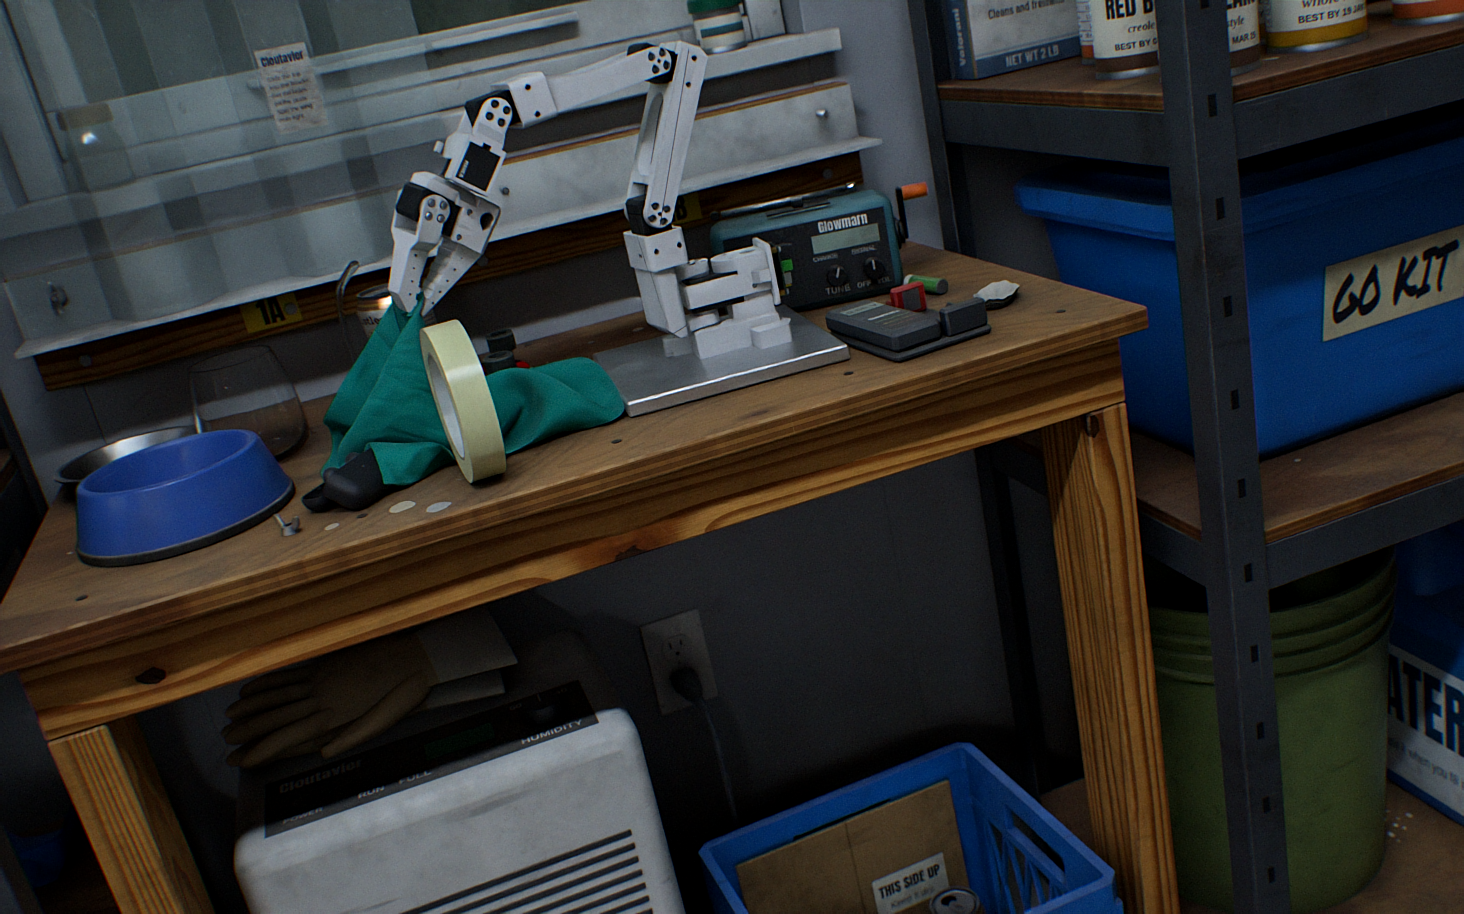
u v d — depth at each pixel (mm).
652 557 1505
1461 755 1466
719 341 1142
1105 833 1339
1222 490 1098
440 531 946
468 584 994
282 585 920
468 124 1047
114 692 932
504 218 1317
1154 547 1233
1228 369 1066
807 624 1593
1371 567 1443
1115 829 1315
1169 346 1249
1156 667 1366
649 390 1085
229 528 984
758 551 1546
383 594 975
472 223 1034
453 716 1228
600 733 1156
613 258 1400
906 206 1491
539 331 1396
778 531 1548
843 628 1611
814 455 1058
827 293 1270
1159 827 1281
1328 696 1330
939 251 1409
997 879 1576
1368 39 1088
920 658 1658
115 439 1291
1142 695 1231
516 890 1159
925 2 1380
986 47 1345
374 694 1207
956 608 1655
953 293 1239
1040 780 1703
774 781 1637
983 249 1536
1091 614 1229
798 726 1627
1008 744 1738
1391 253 1210
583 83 1038
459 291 1358
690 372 1111
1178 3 972
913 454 1086
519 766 1137
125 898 974
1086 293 1153
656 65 1059
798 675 1608
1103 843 1351
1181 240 1052
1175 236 1058
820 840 1491
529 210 1323
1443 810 1521
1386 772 1598
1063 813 1663
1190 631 1322
